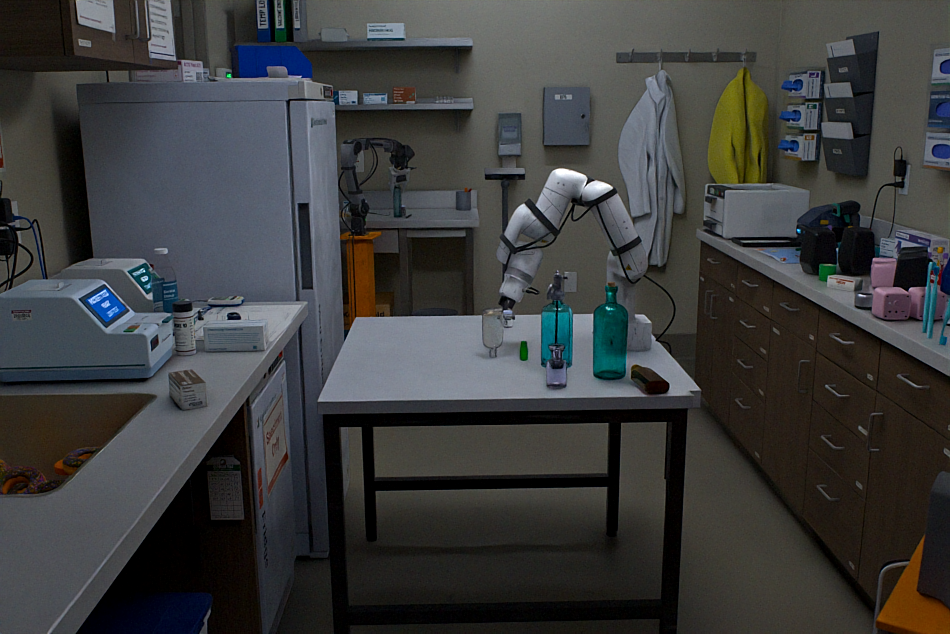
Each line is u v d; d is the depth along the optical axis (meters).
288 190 2.697
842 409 2.699
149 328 1.949
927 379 2.198
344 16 4.845
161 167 2.676
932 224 3.337
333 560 2.221
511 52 4.900
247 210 2.709
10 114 2.406
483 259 5.152
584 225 5.118
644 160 4.962
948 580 1.239
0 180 2.272
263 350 2.174
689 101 4.972
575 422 2.155
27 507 1.319
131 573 2.127
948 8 3.197
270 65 2.949
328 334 3.011
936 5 3.279
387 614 2.257
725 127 4.861
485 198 5.075
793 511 3.298
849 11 4.020
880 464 2.453
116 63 2.170
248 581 2.136
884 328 2.370
